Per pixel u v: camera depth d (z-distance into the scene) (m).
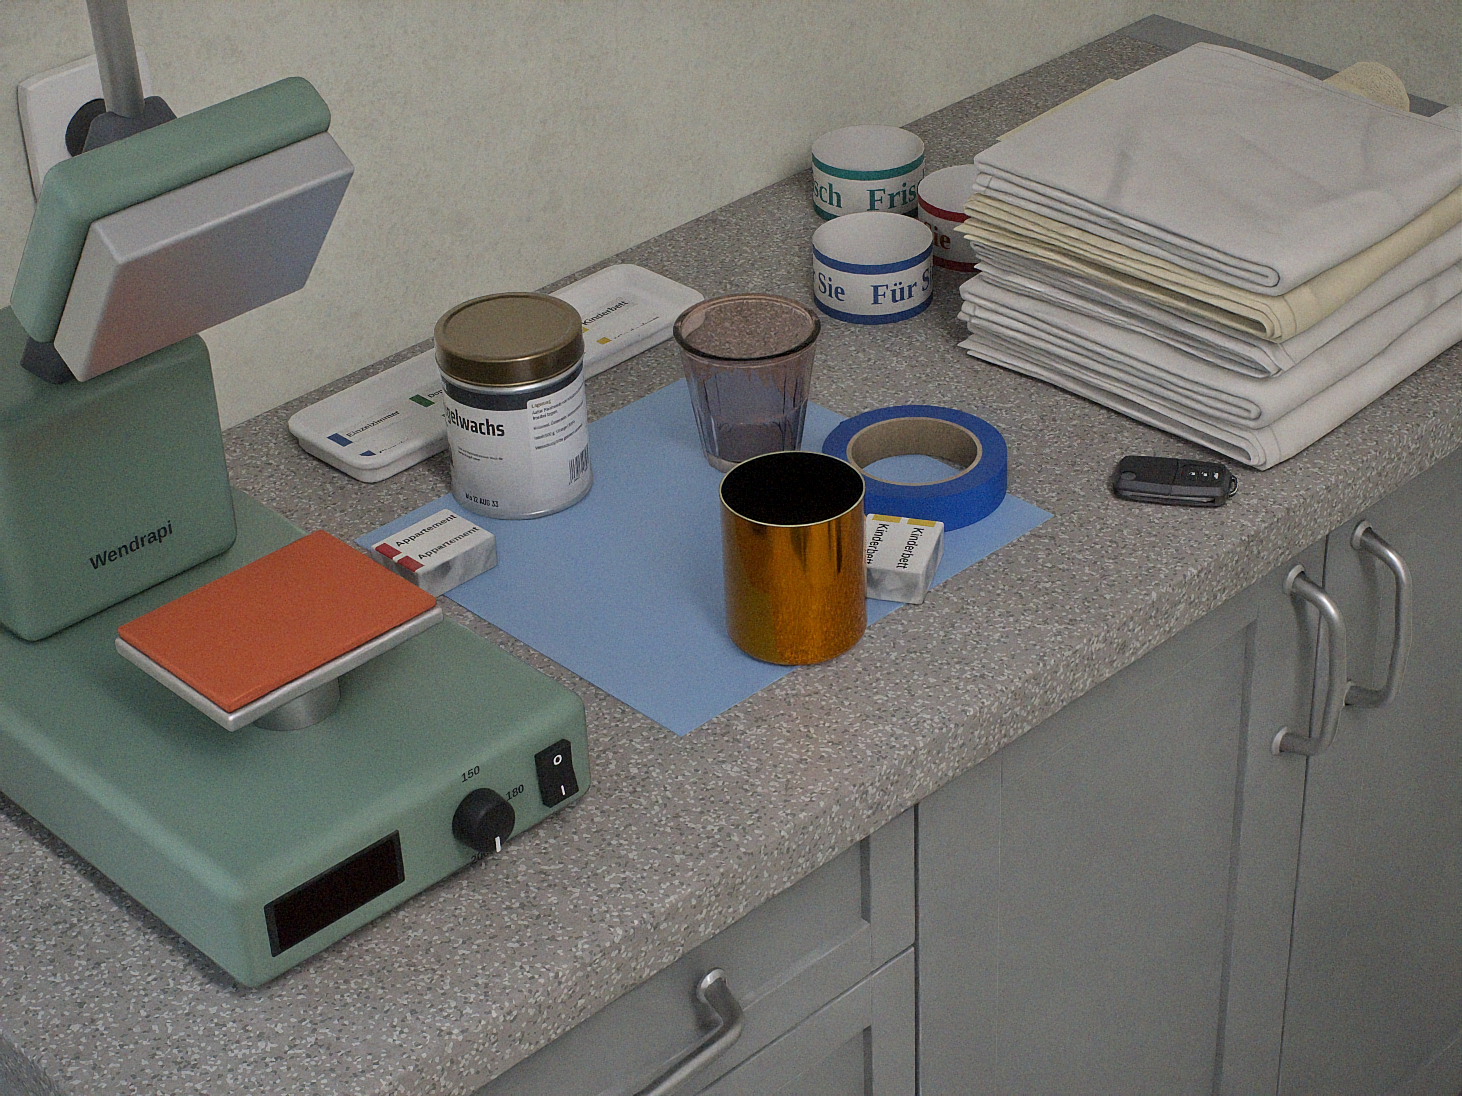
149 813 1.325
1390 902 2.081
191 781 1.345
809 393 1.799
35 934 1.368
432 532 1.628
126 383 1.424
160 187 1.225
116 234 1.206
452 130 1.844
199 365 1.451
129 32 1.256
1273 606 1.770
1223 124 1.769
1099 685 1.657
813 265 1.892
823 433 1.752
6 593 1.432
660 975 1.468
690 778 1.455
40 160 1.610
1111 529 1.645
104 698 1.407
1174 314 1.690
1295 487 1.677
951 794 1.586
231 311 1.318
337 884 1.314
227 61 1.696
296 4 1.717
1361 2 2.169
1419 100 2.156
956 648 1.547
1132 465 1.676
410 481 1.725
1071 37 2.276
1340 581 1.821
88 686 1.417
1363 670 1.891
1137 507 1.665
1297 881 1.942
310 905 1.306
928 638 1.556
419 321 1.886
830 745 1.475
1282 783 1.868
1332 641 1.763
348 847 1.312
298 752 1.361
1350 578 1.829
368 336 1.859
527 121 1.888
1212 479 1.660
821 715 1.498
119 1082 1.276
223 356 1.779
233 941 1.292
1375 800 1.998
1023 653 1.540
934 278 1.930
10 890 1.398
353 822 1.315
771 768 1.460
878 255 1.937
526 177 1.907
